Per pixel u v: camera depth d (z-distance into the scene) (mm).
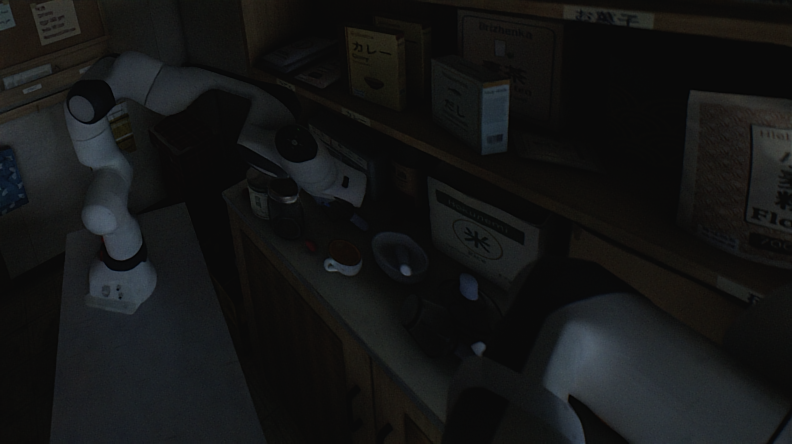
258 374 1298
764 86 454
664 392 234
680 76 451
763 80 453
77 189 1885
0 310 1729
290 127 662
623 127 506
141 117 1976
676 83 455
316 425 938
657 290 486
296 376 967
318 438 948
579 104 590
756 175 360
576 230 552
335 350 766
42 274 1867
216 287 1513
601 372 254
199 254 1094
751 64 458
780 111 349
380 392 674
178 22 1985
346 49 773
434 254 782
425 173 823
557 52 554
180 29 1996
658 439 232
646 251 410
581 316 266
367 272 775
